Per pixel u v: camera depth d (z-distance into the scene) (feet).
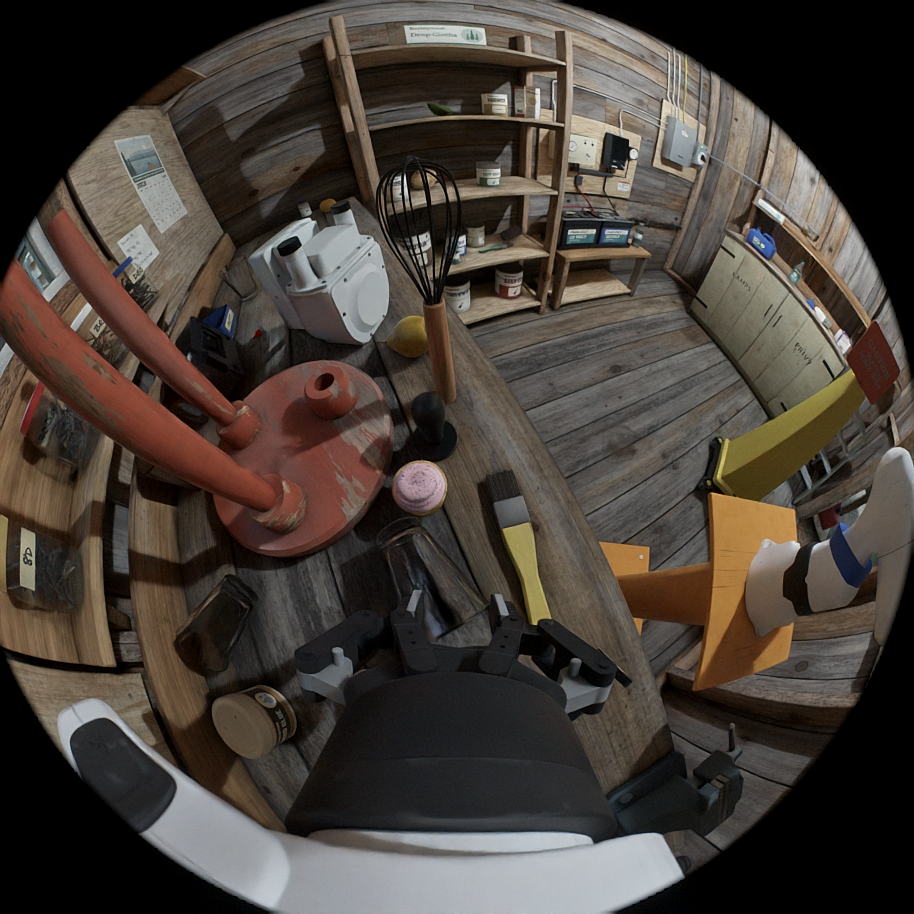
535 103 1.666
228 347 1.442
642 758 0.585
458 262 3.986
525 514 1.039
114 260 0.679
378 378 1.398
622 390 4.577
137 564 0.791
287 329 1.673
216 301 2.139
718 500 1.157
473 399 1.297
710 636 0.890
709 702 1.616
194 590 1.043
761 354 3.608
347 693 0.260
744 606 0.895
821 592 0.380
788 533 0.964
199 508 1.217
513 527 1.026
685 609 1.456
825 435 1.299
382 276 1.390
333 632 0.383
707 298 4.476
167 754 0.345
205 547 1.130
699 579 1.401
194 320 1.224
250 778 0.617
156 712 0.568
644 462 4.030
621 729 0.682
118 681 0.377
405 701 0.172
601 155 2.848
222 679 0.864
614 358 4.874
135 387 0.369
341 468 1.098
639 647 0.819
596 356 4.914
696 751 1.067
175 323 1.501
